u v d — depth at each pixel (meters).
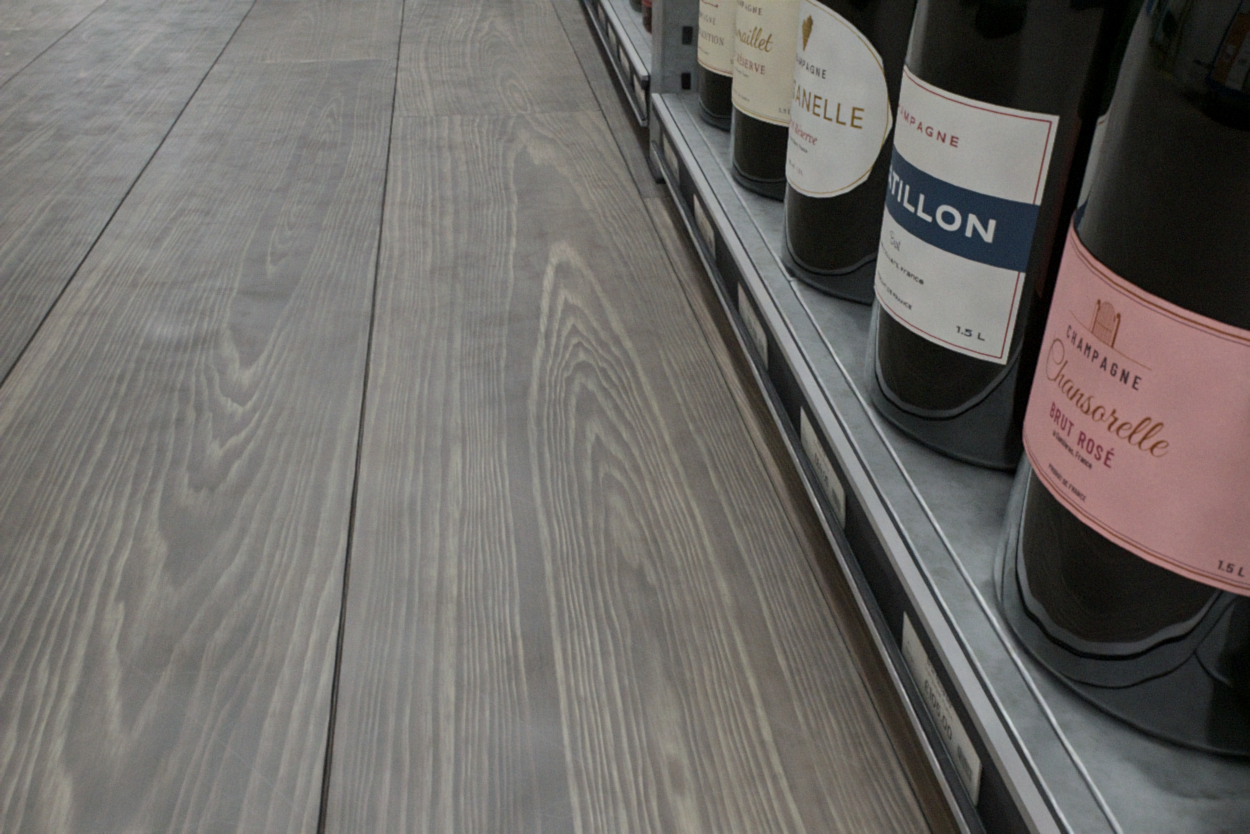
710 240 0.648
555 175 0.863
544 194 0.827
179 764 0.367
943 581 0.342
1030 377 0.368
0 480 0.506
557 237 0.756
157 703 0.390
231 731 0.379
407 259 0.723
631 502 0.494
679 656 0.411
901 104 0.379
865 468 0.395
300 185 0.841
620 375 0.593
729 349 0.618
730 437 0.540
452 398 0.571
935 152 0.357
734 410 0.562
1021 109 0.329
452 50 1.207
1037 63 0.321
